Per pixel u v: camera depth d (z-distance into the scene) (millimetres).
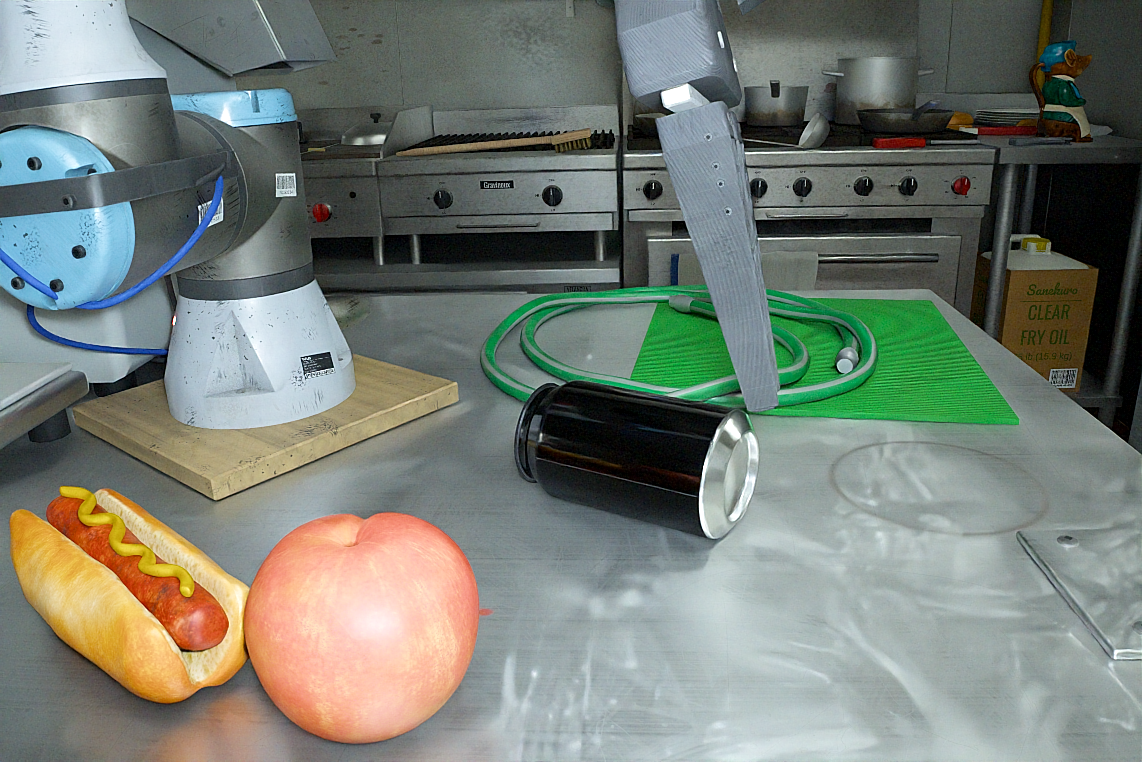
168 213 447
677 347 728
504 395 649
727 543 441
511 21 2910
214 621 326
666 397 451
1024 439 544
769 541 441
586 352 738
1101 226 2516
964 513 460
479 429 590
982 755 298
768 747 308
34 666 360
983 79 2866
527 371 698
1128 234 2372
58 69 402
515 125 2862
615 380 626
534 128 2861
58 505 401
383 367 669
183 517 484
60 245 412
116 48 421
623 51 287
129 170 415
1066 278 2270
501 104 3004
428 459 547
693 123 309
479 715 329
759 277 362
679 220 2231
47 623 358
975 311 2492
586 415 450
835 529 450
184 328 564
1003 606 380
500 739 316
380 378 646
